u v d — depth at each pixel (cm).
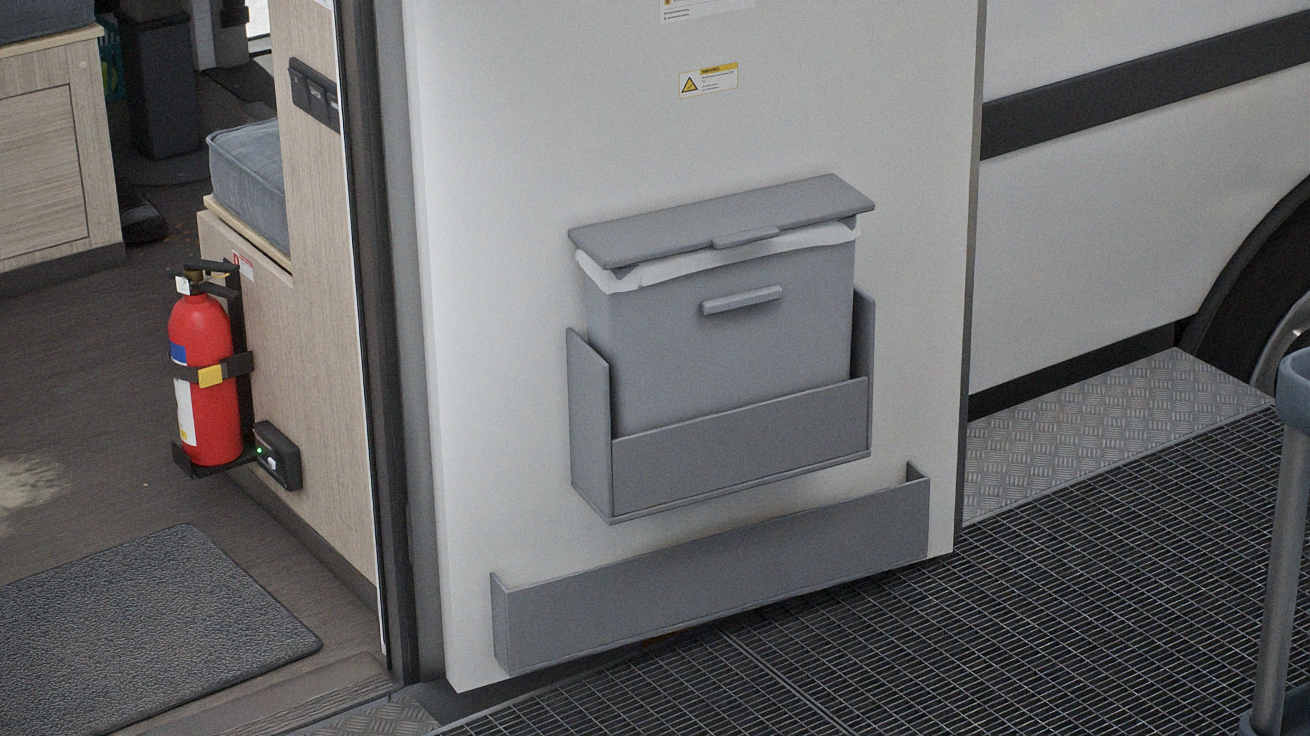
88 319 399.1
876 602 322.7
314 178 300.6
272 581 329.5
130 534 340.6
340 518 323.5
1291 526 197.9
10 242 403.5
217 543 338.2
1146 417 364.7
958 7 294.8
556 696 306.2
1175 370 377.4
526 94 274.1
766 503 313.3
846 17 288.4
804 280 289.5
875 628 317.6
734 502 310.9
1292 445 194.8
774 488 312.9
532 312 286.2
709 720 300.4
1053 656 311.3
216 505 347.1
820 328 293.6
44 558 335.5
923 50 295.1
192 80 450.5
